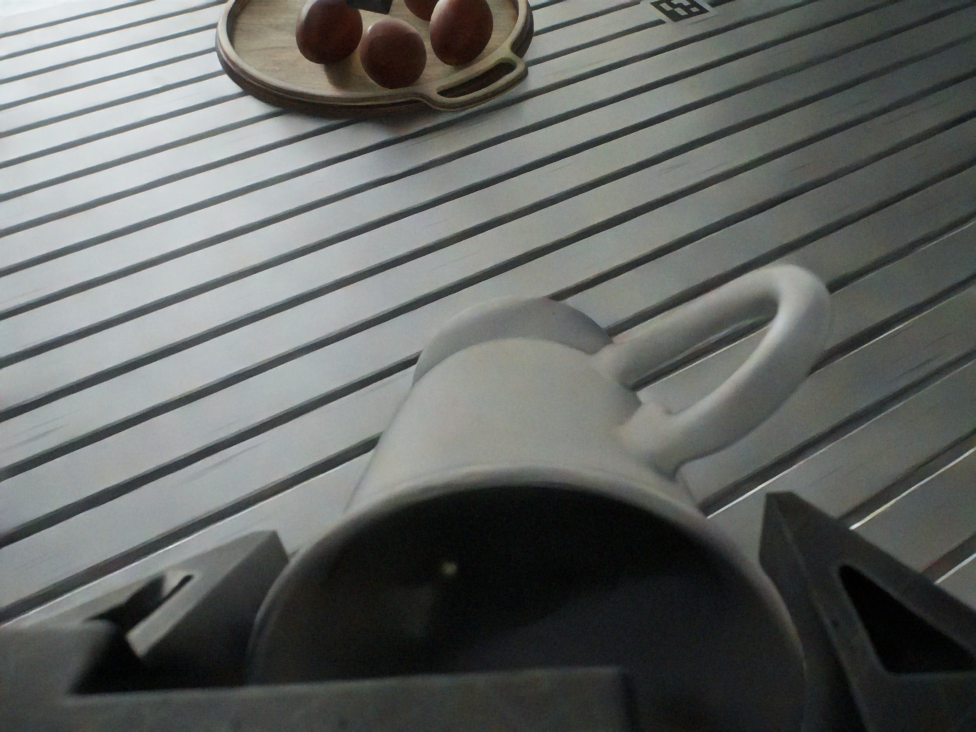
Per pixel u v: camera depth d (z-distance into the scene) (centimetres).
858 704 8.7
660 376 49.4
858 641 9.4
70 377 48.3
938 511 42.0
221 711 6.9
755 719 11.0
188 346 50.7
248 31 74.4
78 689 7.4
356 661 13.4
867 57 71.4
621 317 51.1
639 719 13.6
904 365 48.4
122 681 8.0
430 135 64.2
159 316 51.5
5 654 7.8
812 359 9.8
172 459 44.4
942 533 41.1
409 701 6.8
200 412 46.5
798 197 58.8
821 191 59.2
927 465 45.1
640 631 15.3
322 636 12.1
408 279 53.5
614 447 11.4
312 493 42.9
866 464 43.9
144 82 69.6
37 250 55.6
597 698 6.6
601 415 12.7
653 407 12.1
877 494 43.4
